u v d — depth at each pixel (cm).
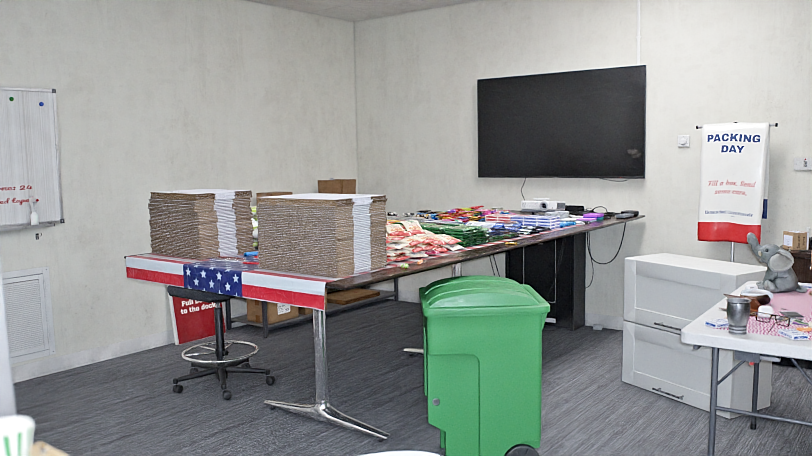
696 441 335.7
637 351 416.5
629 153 527.0
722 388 364.7
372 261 296.1
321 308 271.7
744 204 471.1
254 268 308.4
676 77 508.0
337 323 594.9
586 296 568.1
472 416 299.1
